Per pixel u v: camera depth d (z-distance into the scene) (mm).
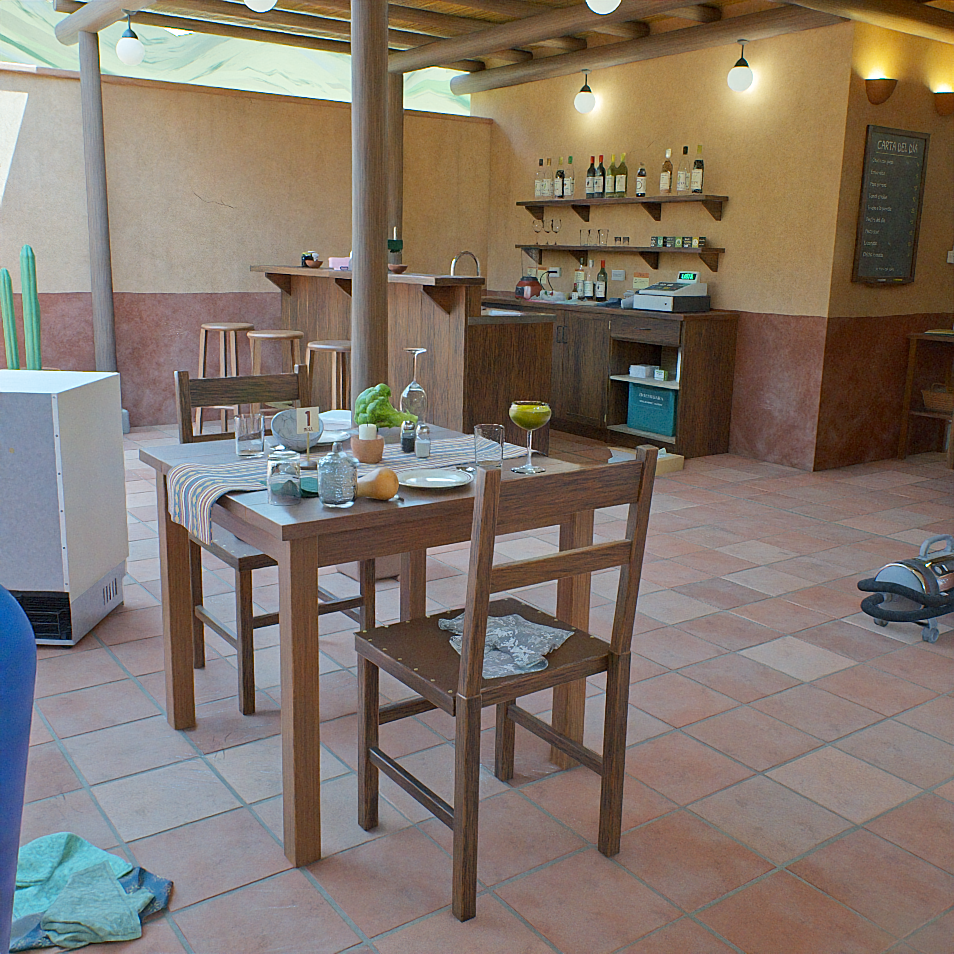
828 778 2505
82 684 2937
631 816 2316
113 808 2300
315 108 7333
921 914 1994
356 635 2151
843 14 5283
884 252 6040
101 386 3316
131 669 3046
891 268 6111
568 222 7592
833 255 5786
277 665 3101
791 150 5938
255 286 7316
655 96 6756
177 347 7065
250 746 2599
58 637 3220
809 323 5961
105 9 5720
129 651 3179
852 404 6160
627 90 6958
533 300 7337
